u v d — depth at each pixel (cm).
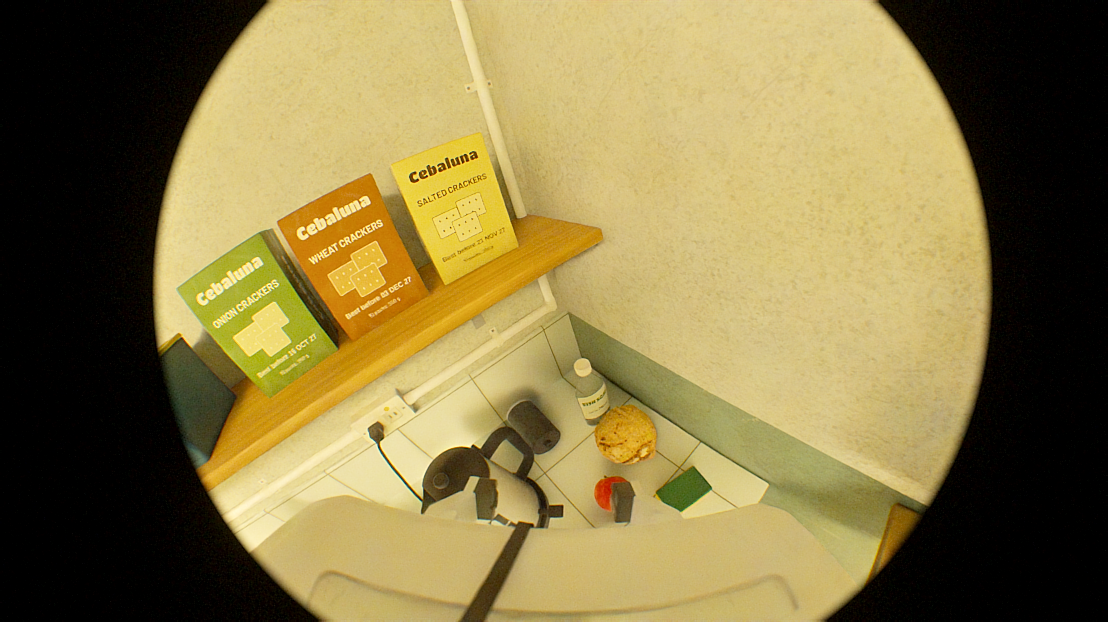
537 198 54.0
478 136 31.9
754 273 27.1
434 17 31.7
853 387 21.7
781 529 7.1
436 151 29.5
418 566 5.8
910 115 9.8
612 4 21.3
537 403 70.4
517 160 50.8
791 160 18.6
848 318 20.1
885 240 14.9
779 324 27.1
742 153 21.8
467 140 31.3
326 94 27.2
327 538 5.6
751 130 19.9
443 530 7.6
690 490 41.5
